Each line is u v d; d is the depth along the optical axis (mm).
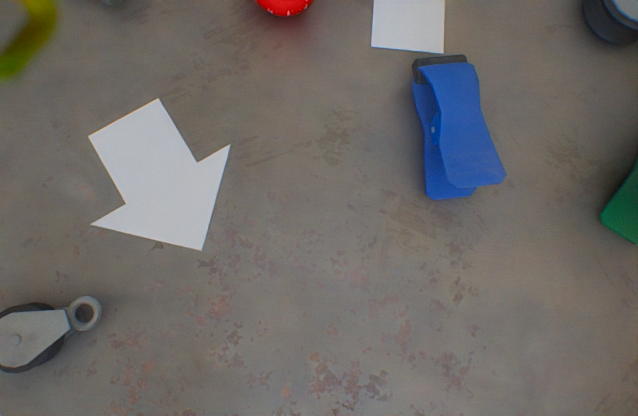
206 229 303
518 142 327
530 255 313
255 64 328
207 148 315
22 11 326
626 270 314
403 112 327
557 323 305
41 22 58
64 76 319
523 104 333
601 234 318
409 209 314
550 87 337
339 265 305
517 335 302
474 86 283
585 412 296
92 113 315
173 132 314
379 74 331
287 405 287
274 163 315
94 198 304
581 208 321
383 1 341
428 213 314
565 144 329
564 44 344
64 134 311
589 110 335
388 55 334
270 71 327
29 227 299
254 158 315
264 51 330
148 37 327
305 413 287
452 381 295
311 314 298
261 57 329
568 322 306
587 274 312
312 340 295
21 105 313
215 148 315
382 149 321
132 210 303
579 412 295
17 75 56
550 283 310
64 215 301
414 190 317
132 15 330
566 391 297
